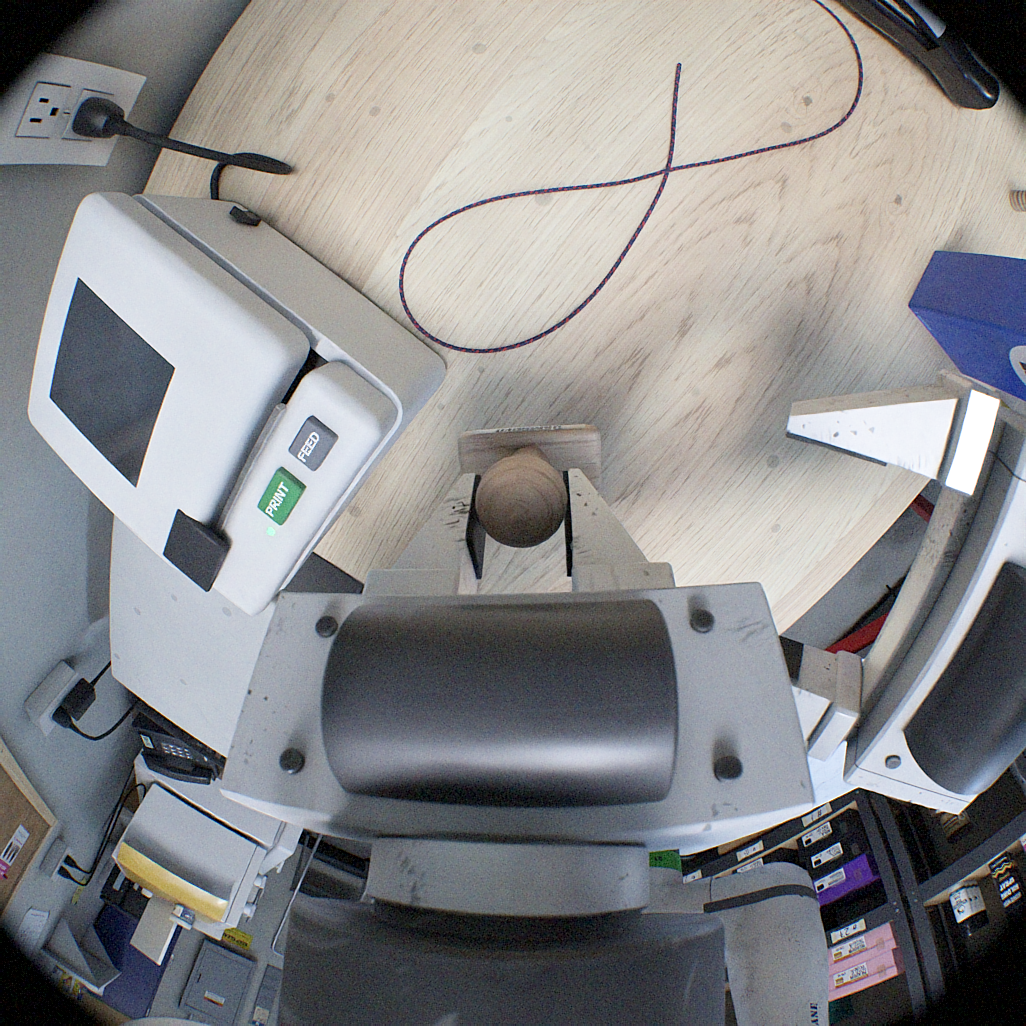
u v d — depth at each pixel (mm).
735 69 194
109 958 877
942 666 93
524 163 247
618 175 245
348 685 83
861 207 224
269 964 1792
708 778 80
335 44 206
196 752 857
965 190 190
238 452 200
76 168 181
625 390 311
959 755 79
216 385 177
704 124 220
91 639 598
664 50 196
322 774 88
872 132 193
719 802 76
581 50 204
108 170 213
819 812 1105
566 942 57
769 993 251
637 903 73
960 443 84
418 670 84
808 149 213
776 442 314
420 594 122
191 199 207
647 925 73
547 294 287
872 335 266
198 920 933
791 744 82
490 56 211
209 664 467
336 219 271
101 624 620
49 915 540
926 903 617
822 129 203
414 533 378
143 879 693
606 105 223
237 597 242
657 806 78
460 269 284
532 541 157
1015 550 72
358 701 81
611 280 278
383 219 270
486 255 278
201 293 160
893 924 651
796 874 400
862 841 927
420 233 272
